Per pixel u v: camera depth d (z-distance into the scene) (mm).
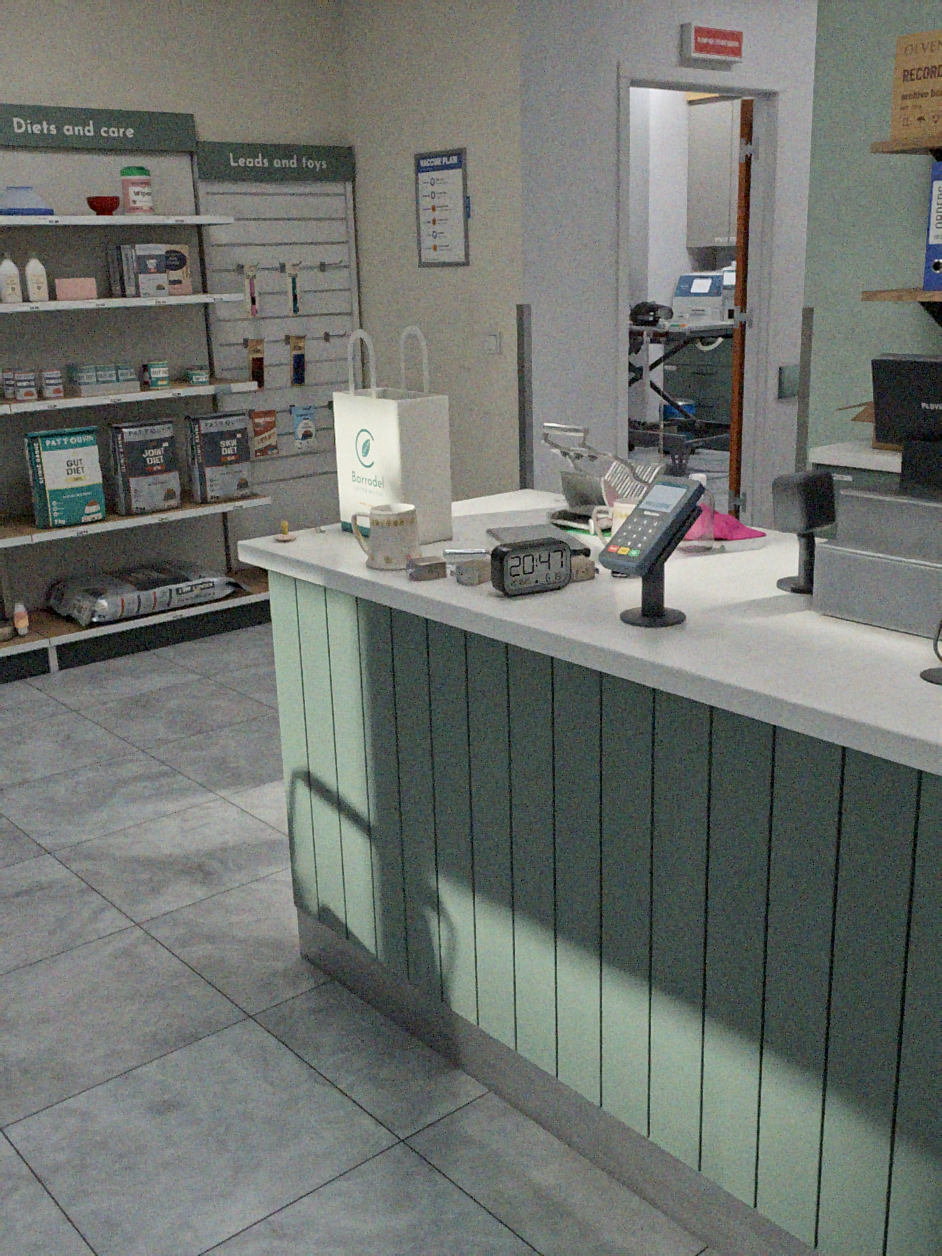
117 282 4891
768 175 5767
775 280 5890
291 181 5405
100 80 4845
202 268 5236
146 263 4797
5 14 4584
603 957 1955
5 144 4604
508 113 4803
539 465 5183
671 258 9477
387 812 2345
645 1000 1901
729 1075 1797
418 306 5449
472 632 2037
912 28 3546
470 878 2184
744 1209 1842
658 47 5139
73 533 4681
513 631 1879
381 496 2391
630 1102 1978
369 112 5431
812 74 5781
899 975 1536
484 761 2084
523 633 1863
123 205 4960
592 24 4894
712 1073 1823
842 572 1798
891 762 1481
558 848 1984
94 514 4762
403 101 5248
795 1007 1675
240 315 5377
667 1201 1972
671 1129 1917
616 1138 2037
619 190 5147
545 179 4899
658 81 5166
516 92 4749
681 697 1715
